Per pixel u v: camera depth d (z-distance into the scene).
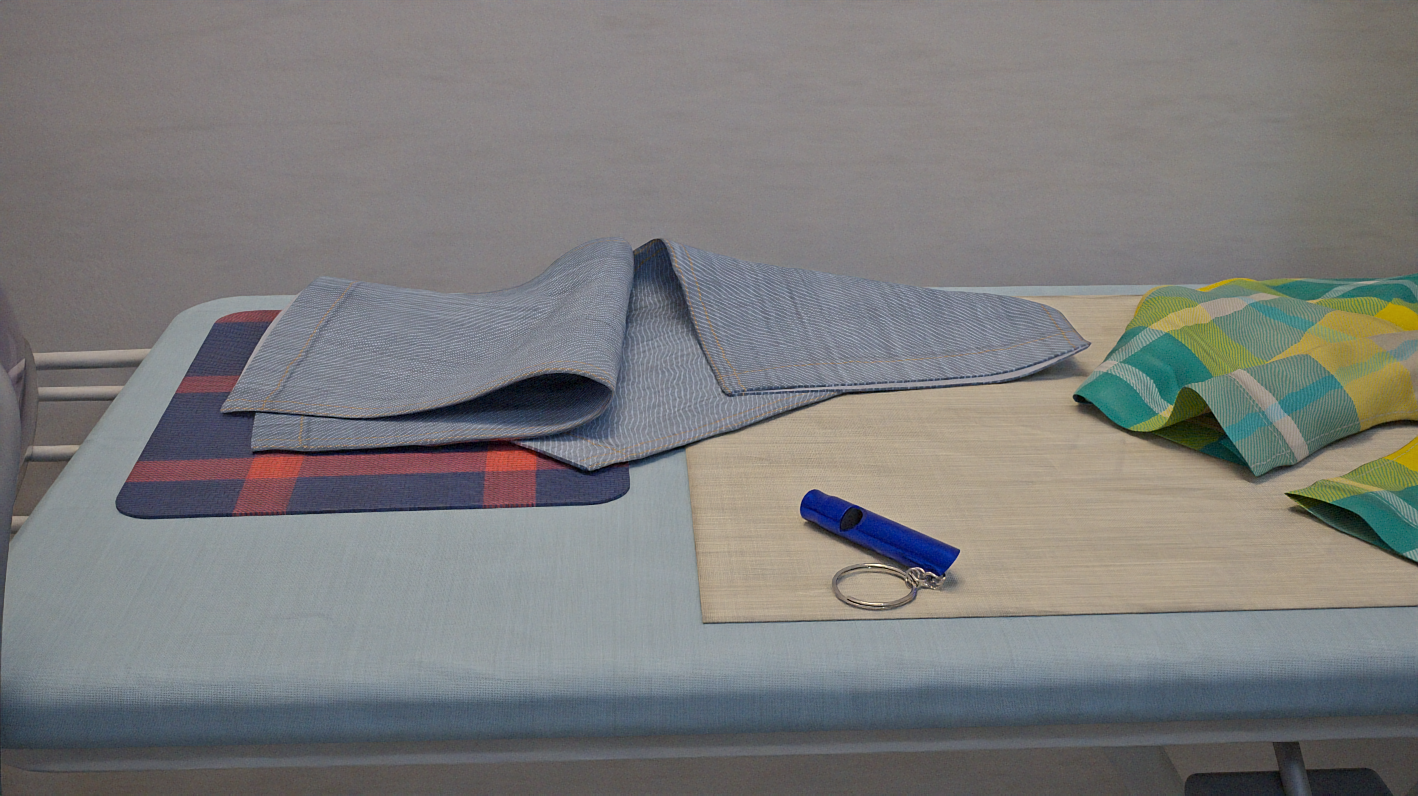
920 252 0.788
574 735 0.452
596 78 0.750
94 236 0.764
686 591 0.485
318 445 0.571
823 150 0.767
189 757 0.456
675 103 0.756
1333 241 0.797
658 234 0.778
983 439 0.588
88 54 0.734
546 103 0.753
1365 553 0.508
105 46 0.733
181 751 0.455
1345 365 0.594
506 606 0.477
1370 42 0.762
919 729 0.465
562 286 0.682
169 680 0.442
